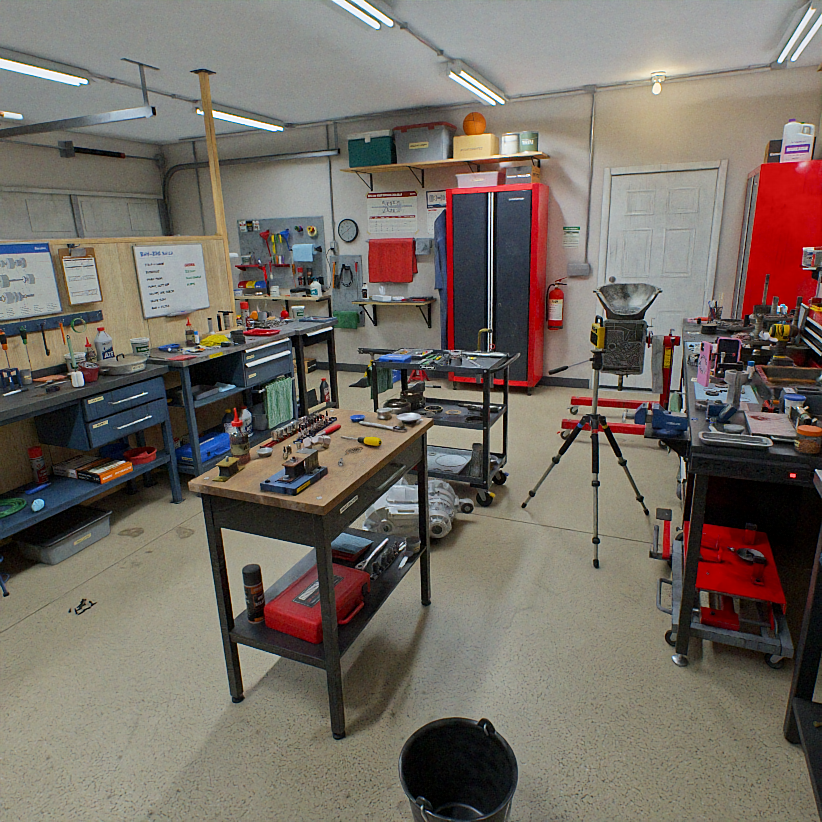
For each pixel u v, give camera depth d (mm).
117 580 2864
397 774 1786
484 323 5767
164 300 4006
